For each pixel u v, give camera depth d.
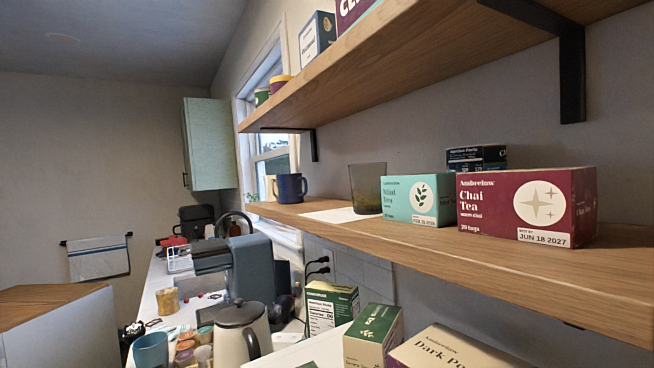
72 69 2.316
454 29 0.342
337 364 0.479
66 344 1.698
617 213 0.352
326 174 0.989
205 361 0.743
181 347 0.842
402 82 0.541
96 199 2.564
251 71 1.613
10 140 2.279
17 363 1.463
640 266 0.214
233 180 2.209
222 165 2.165
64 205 2.454
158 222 2.815
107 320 1.964
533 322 0.449
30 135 2.337
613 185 0.353
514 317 0.474
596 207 0.292
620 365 0.364
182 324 1.076
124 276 2.683
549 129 0.406
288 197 0.855
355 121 0.811
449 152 0.445
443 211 0.395
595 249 0.259
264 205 0.879
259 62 1.478
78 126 2.490
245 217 1.626
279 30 1.196
